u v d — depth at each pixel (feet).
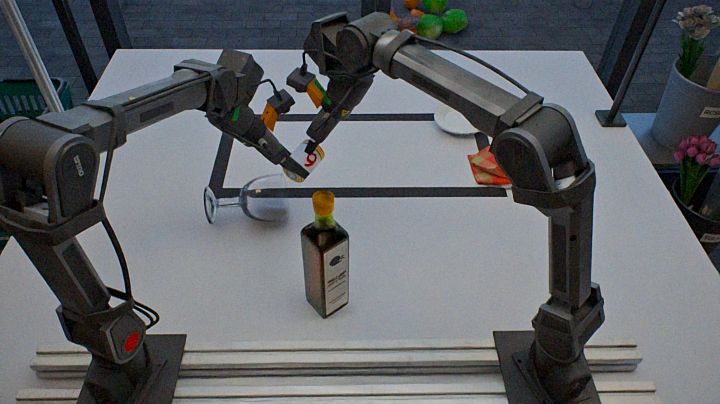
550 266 2.250
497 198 3.823
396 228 3.606
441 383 2.842
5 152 1.748
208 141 4.214
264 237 3.531
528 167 1.981
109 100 2.050
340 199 3.790
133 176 3.919
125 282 2.148
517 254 3.466
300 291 3.237
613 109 4.393
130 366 2.483
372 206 3.747
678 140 5.713
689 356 2.977
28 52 3.488
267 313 3.125
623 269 3.395
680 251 3.507
